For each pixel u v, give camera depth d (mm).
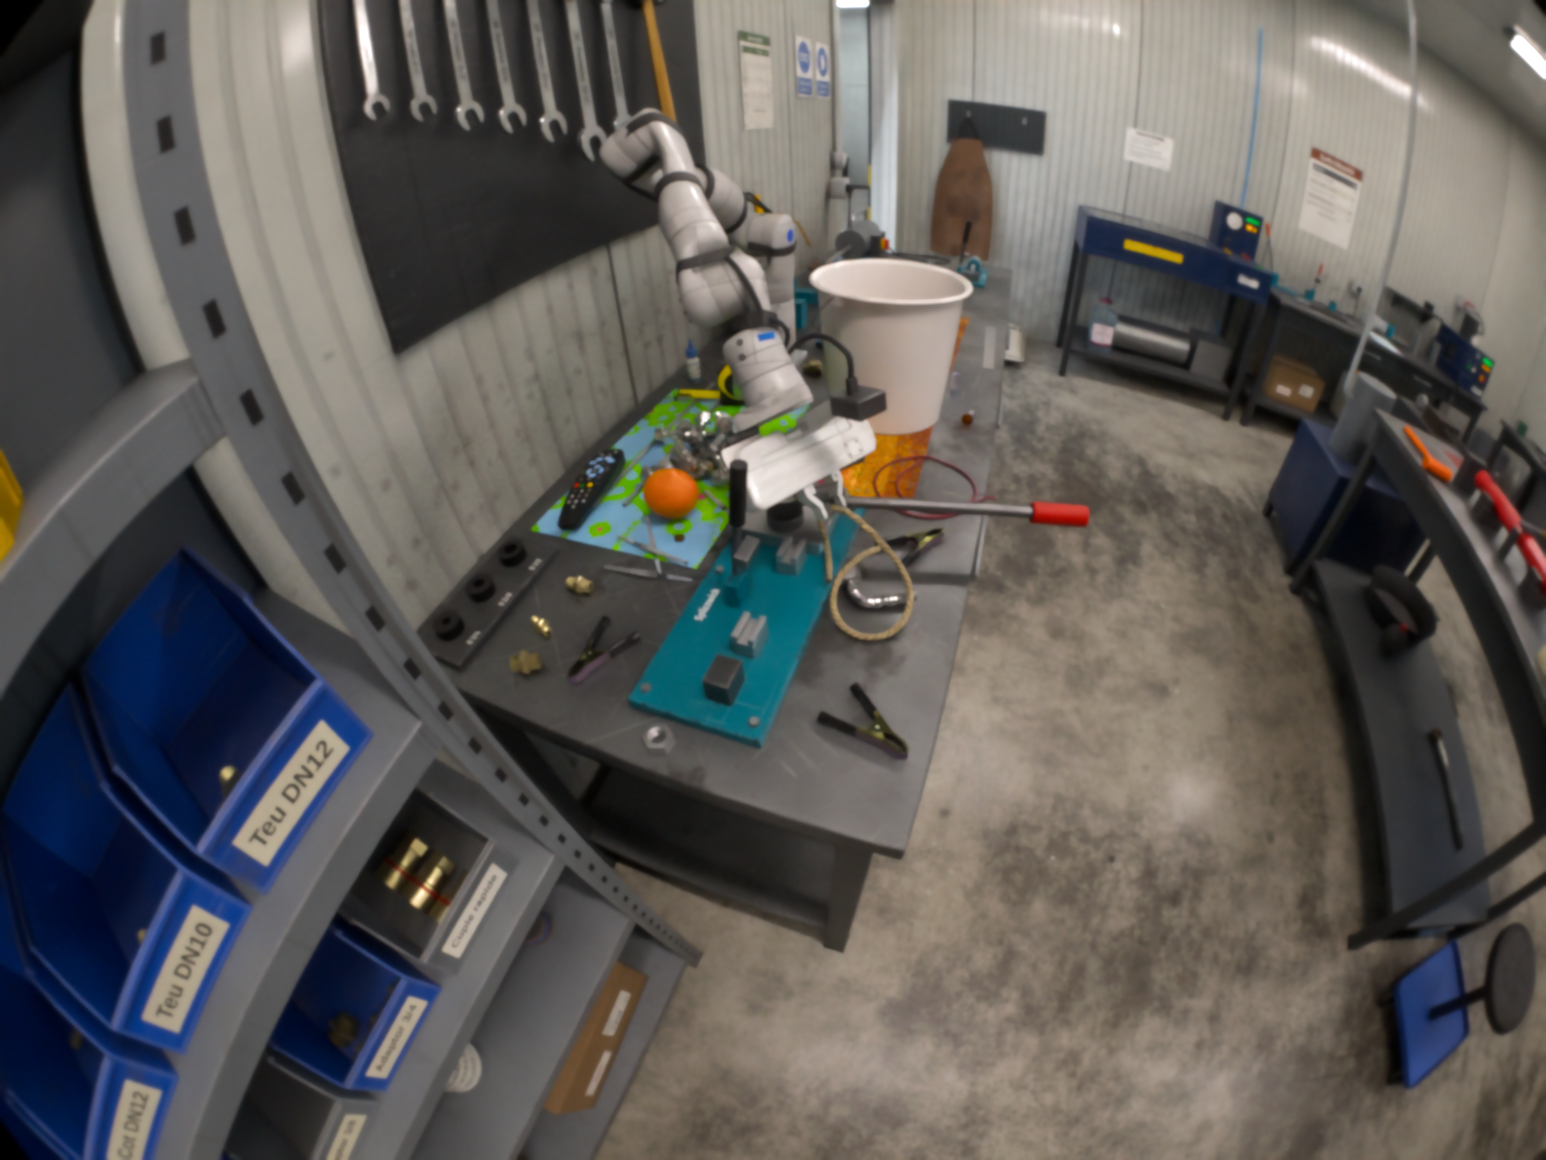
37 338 143
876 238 1779
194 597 334
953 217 3126
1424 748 1082
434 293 616
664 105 831
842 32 7005
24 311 117
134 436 133
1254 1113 671
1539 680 480
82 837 199
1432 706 1177
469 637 704
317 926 257
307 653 394
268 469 208
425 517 731
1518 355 1549
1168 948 1064
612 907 769
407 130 461
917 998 1078
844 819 541
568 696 652
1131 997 997
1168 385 3169
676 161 621
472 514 821
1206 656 1687
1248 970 963
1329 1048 713
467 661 686
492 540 878
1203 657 1686
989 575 2001
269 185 342
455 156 548
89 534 118
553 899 773
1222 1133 665
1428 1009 580
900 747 591
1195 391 3136
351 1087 286
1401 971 766
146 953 141
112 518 129
